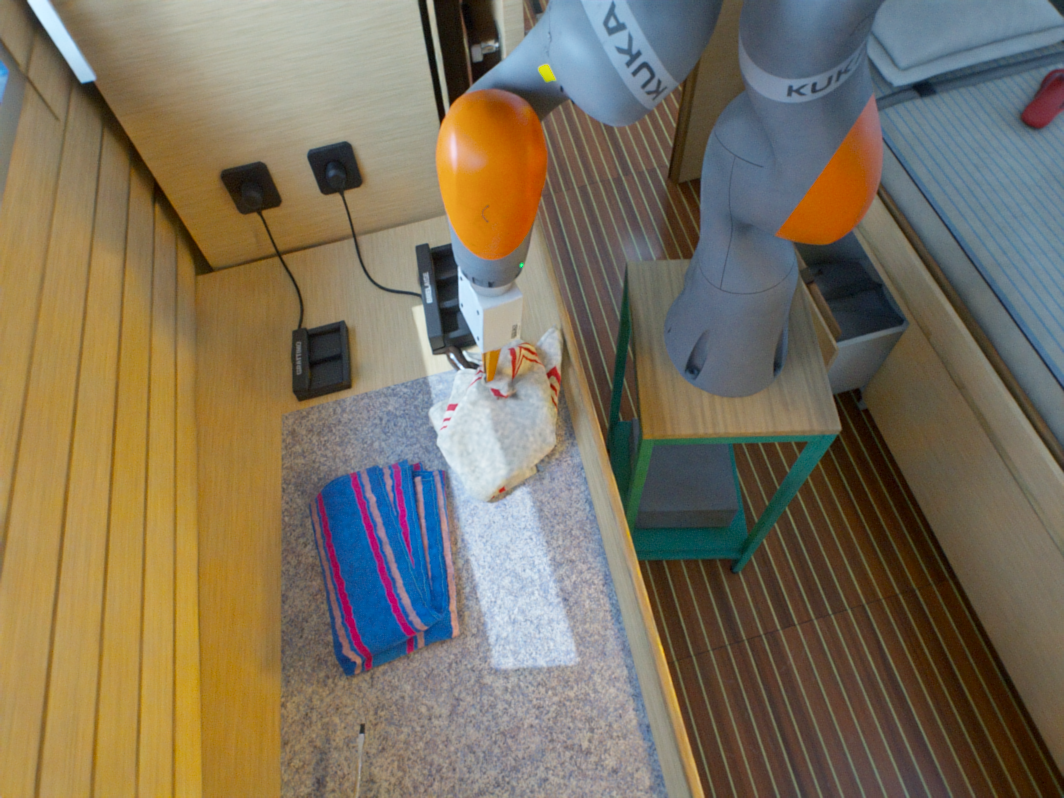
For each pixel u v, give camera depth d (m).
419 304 1.095
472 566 0.864
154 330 0.947
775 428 1.051
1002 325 1.345
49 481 0.631
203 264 1.229
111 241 0.885
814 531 1.691
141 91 0.913
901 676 1.508
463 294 0.822
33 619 0.563
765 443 1.825
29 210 0.721
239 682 0.814
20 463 0.597
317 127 1.020
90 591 0.650
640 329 1.169
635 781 0.727
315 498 0.915
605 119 0.579
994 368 1.368
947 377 1.460
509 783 0.736
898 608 1.582
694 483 1.513
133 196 0.994
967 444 1.436
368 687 0.798
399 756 0.758
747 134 0.787
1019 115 1.576
